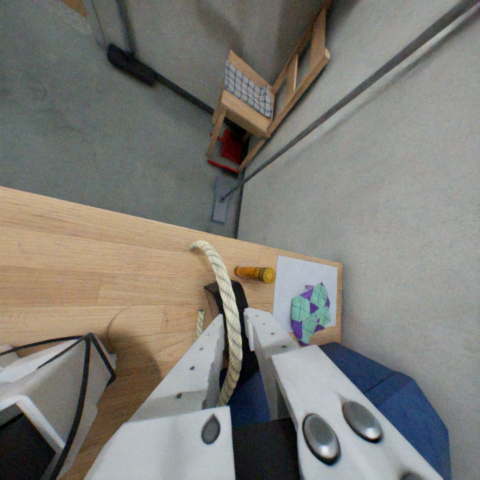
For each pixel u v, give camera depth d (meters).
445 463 0.204
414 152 0.335
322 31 0.617
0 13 0.706
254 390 0.194
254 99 0.868
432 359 0.268
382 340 0.332
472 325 0.239
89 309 0.163
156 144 1.004
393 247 0.341
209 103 1.142
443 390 0.253
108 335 0.169
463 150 0.275
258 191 1.003
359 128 0.456
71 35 0.826
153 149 0.993
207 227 1.142
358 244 0.407
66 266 0.156
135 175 0.933
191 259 0.220
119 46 0.887
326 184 0.530
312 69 0.623
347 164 0.472
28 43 0.745
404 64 0.379
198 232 0.227
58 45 0.798
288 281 0.314
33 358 0.131
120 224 0.181
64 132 0.788
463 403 0.236
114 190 0.877
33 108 0.739
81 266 0.162
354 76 0.500
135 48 0.888
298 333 0.302
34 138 0.734
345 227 0.445
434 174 0.303
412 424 0.199
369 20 0.485
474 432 0.224
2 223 0.138
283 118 0.867
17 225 0.142
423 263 0.297
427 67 0.339
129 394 0.175
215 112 1.126
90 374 0.113
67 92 0.804
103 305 0.169
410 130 0.348
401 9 0.406
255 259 0.277
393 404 0.205
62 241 0.156
